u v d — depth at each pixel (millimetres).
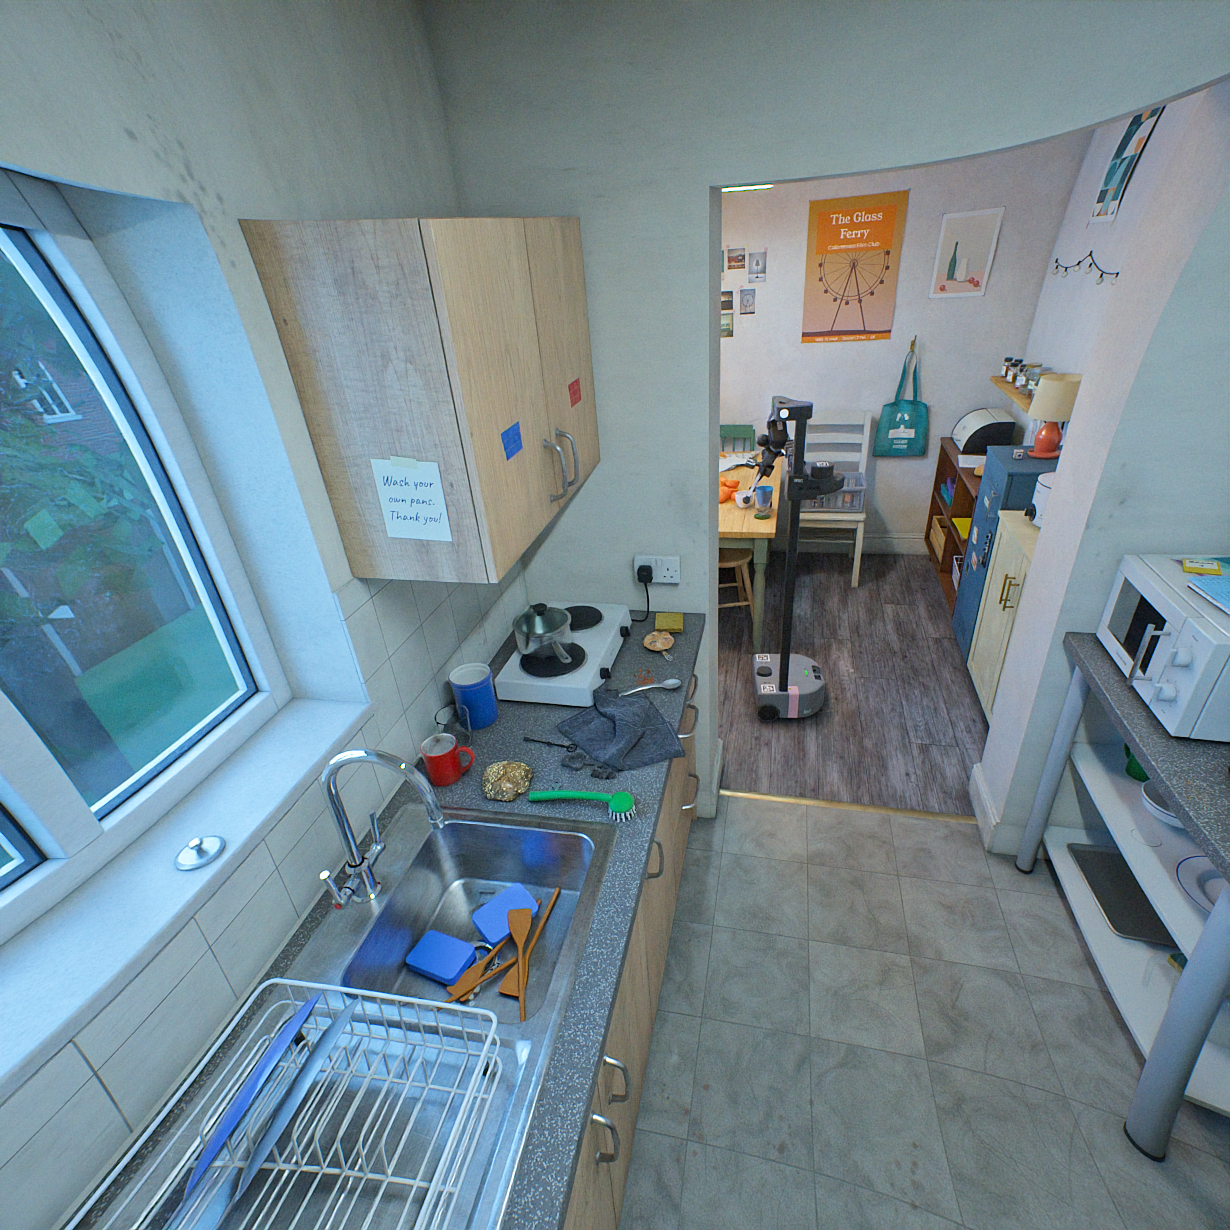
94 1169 1022
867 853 2516
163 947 1039
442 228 1082
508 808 1522
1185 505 1808
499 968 1359
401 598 1572
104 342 1121
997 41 1474
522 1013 1281
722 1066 1922
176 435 1202
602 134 1647
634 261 1764
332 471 1293
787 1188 1699
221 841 1153
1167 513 1824
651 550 2159
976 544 3317
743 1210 1670
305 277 1124
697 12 1524
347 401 1216
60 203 1073
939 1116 1812
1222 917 1422
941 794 2750
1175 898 1723
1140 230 1789
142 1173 1017
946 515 4017
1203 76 1476
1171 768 1535
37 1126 947
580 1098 1017
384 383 1186
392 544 1349
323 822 1353
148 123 999
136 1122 1054
